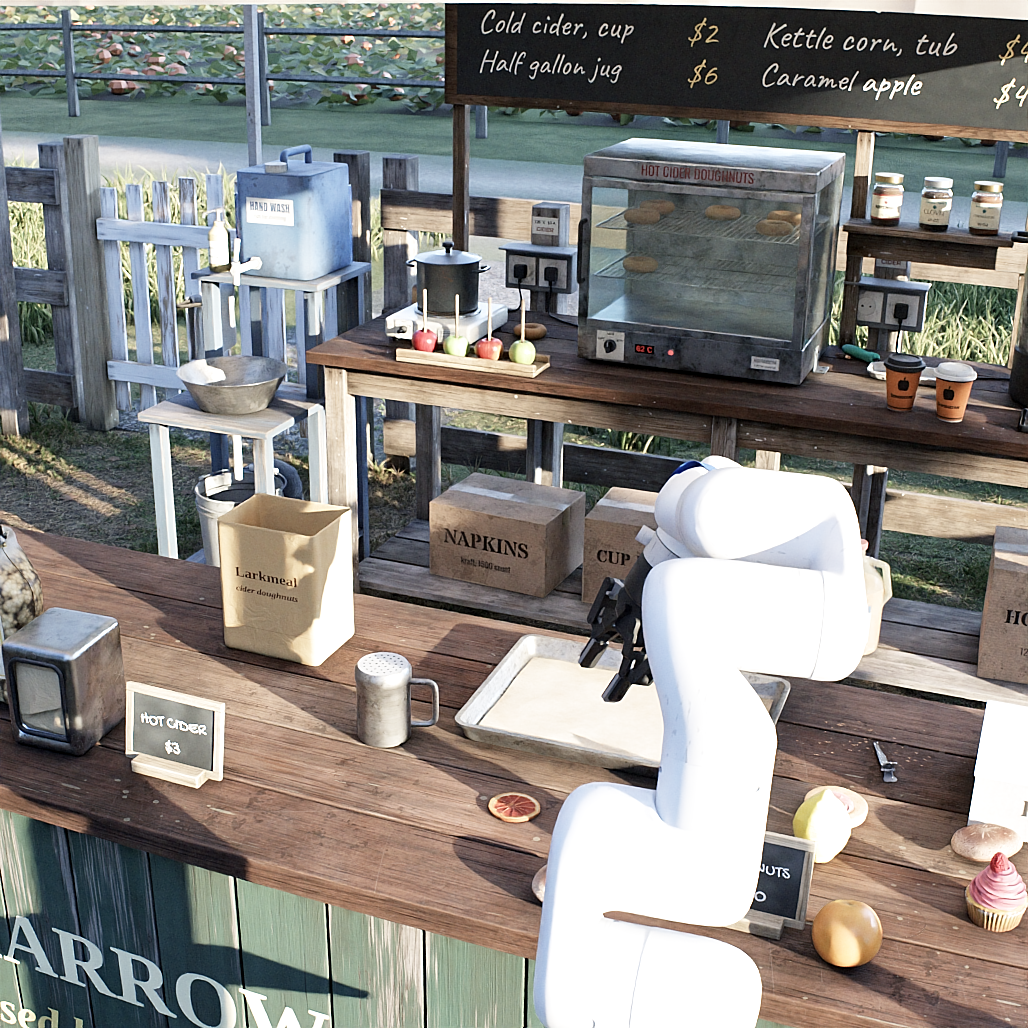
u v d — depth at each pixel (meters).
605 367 3.666
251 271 4.051
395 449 5.399
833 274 3.770
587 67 3.865
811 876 1.479
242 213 3.999
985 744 1.712
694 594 1.074
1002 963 1.453
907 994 1.405
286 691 1.970
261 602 2.036
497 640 2.128
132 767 1.762
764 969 1.441
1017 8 0.847
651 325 3.577
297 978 1.711
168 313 5.621
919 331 3.824
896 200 3.612
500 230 4.949
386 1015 1.676
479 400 3.671
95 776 1.754
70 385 5.878
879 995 1.404
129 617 2.175
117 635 1.832
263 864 1.599
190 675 2.006
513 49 3.924
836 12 3.580
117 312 5.712
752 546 1.168
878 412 3.351
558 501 4.048
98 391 5.801
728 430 3.434
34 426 5.874
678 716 1.048
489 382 3.595
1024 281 3.378
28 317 7.137
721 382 3.559
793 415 3.333
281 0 1.011
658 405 3.449
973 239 3.544
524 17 3.882
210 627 2.149
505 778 1.777
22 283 5.797
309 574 1.987
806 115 3.696
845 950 1.412
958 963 1.450
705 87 3.767
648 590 1.093
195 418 3.925
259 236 4.003
